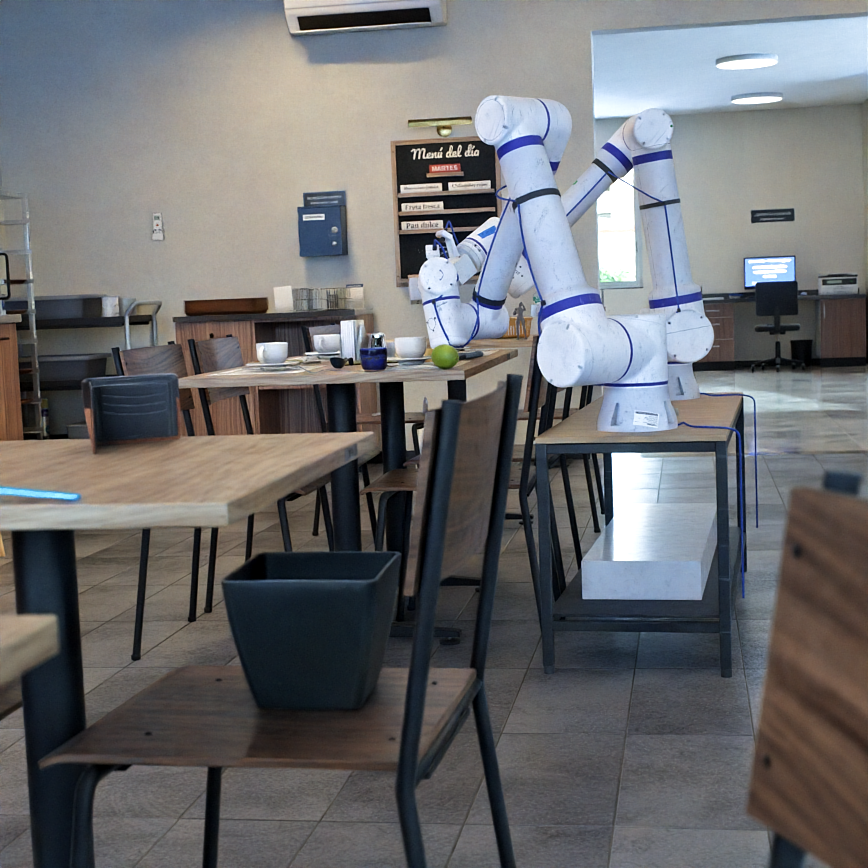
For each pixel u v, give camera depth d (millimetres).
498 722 3299
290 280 8443
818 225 16135
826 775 802
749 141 16169
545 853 2524
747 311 16346
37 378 7902
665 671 3675
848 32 11236
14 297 8116
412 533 1539
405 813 1574
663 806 2728
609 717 3303
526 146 3661
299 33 8219
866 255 15904
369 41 8239
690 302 4423
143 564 3989
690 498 6598
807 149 16077
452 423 1525
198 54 8404
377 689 1898
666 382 3727
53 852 1862
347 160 8323
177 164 8486
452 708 1822
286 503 6963
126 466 1811
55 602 1838
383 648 1901
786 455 8055
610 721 3273
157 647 4152
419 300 4144
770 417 10303
